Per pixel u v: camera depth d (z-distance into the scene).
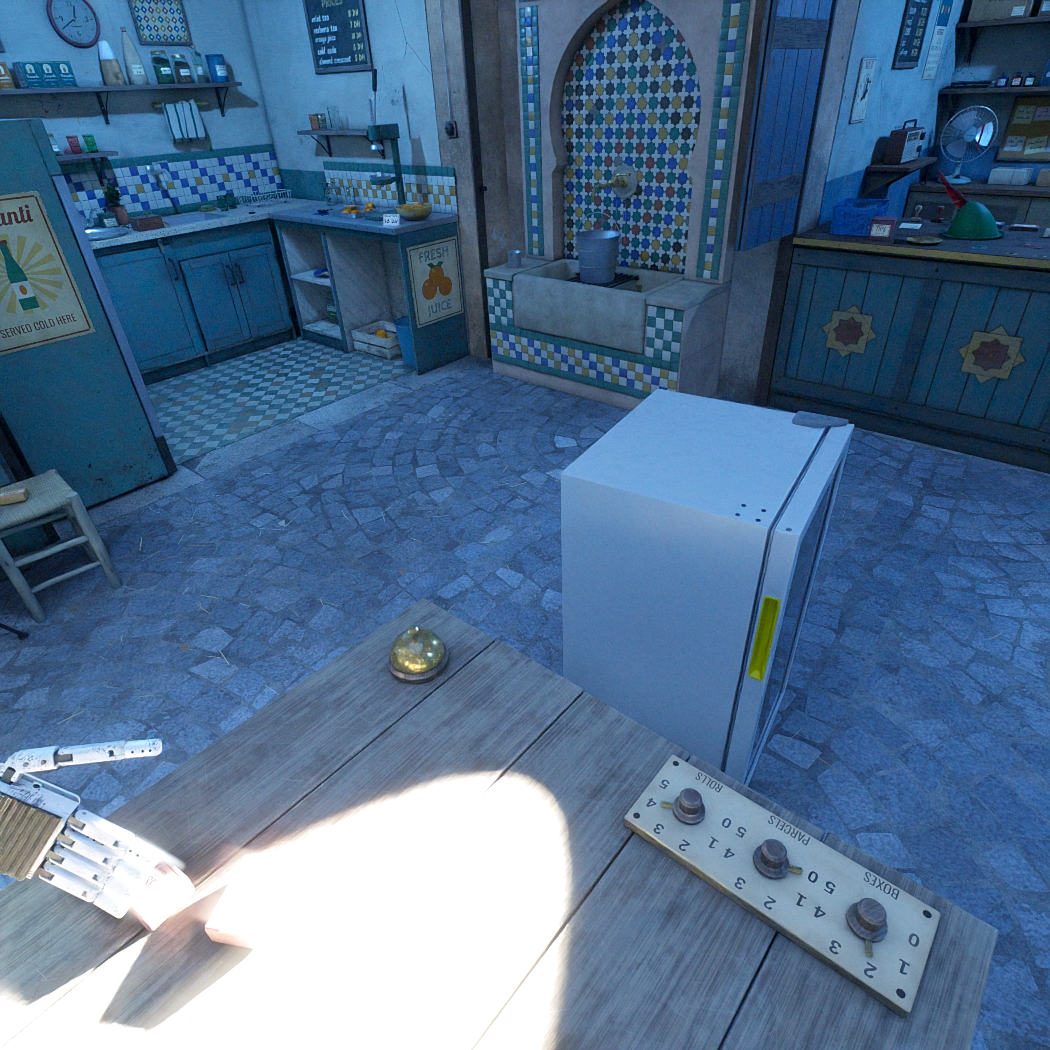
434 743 0.857
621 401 3.573
